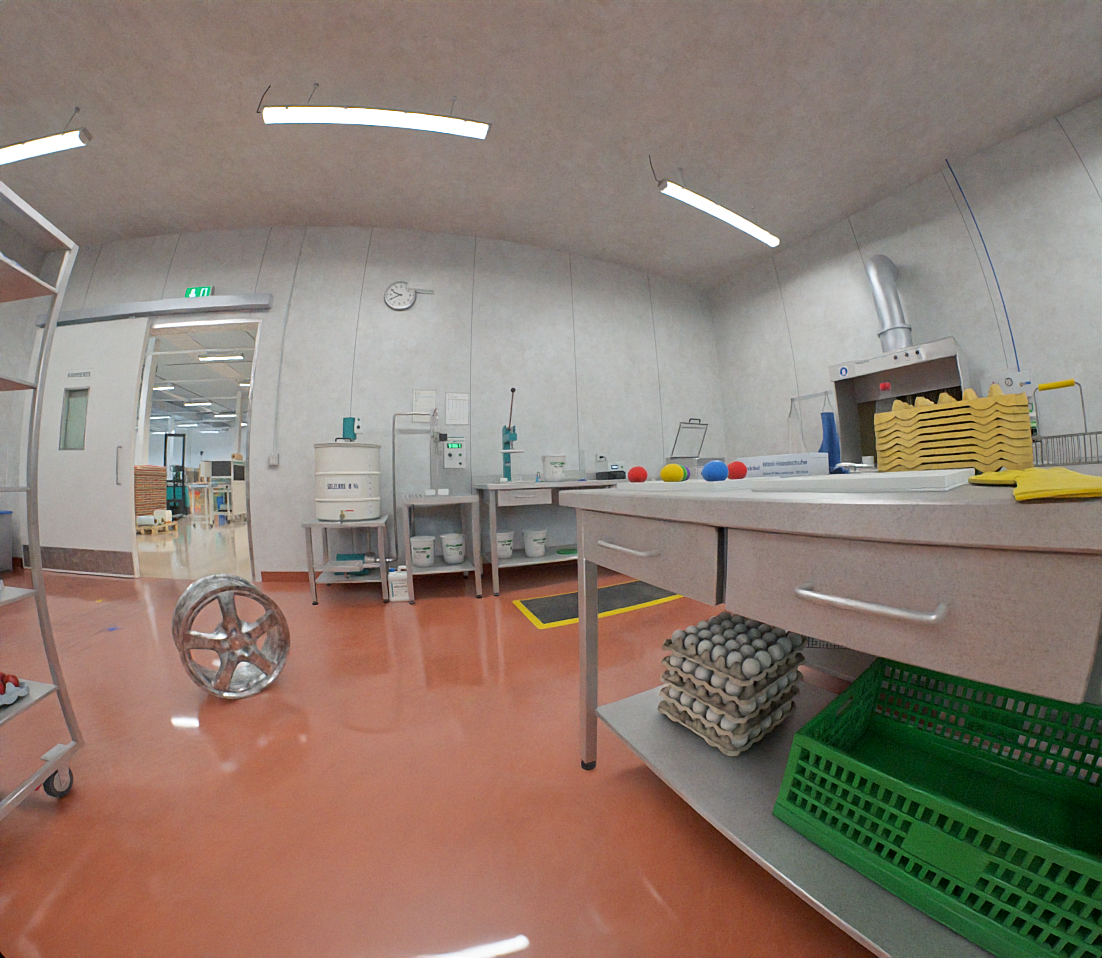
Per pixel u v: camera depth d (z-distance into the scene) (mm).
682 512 539
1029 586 140
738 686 662
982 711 341
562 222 3489
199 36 775
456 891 456
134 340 2120
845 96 1436
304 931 278
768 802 470
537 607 2475
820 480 416
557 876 511
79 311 1772
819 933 252
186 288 2370
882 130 1593
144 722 667
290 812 575
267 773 688
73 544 1738
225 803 520
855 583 303
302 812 589
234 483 6814
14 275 289
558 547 3552
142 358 2190
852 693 512
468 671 1564
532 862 553
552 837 633
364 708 1163
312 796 657
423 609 2415
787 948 247
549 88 1816
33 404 406
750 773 565
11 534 1301
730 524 449
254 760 722
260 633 1159
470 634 2016
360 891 409
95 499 1900
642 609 2356
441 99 1827
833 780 355
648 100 1889
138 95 887
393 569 2600
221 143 1597
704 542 529
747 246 3697
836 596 295
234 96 1275
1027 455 286
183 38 733
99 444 1946
